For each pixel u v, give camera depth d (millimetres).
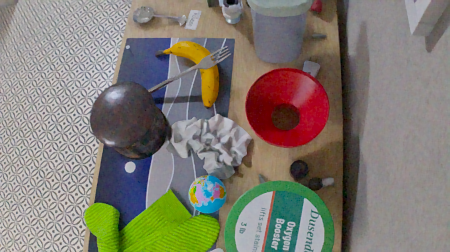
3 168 1672
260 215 473
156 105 699
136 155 642
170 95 703
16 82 1854
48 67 1862
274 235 462
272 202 478
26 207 1586
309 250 450
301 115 638
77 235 1520
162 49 743
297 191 480
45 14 2011
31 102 1794
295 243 455
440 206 275
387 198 429
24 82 1847
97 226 614
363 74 596
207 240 596
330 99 671
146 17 777
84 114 1735
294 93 640
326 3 750
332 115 660
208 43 738
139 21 770
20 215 1573
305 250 450
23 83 1845
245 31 741
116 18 1929
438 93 298
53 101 1781
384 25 473
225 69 712
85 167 1635
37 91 1815
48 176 1635
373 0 527
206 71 674
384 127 466
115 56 1838
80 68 1835
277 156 642
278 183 486
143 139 598
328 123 655
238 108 682
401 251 354
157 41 752
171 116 687
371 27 544
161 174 649
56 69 1851
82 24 1943
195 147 636
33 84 1834
